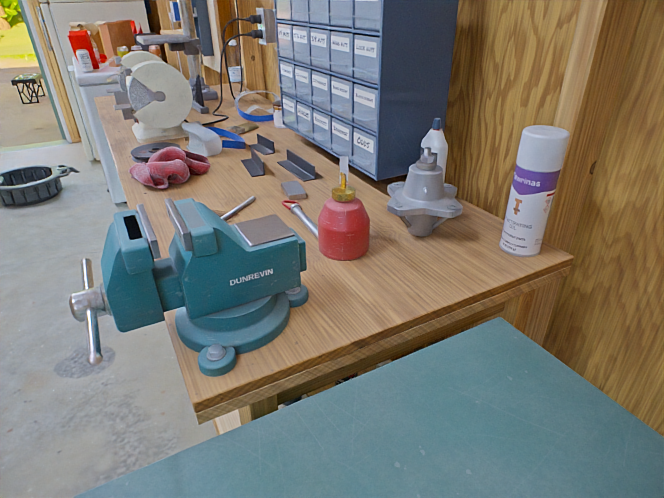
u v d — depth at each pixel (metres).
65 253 2.487
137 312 0.489
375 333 0.570
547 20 0.764
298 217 0.839
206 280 0.508
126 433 1.469
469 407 0.469
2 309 2.053
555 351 0.930
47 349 1.820
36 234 2.687
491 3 0.855
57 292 2.165
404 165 0.915
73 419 1.520
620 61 0.661
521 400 0.476
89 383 1.659
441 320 0.628
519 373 0.509
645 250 0.715
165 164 0.957
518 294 0.696
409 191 0.747
